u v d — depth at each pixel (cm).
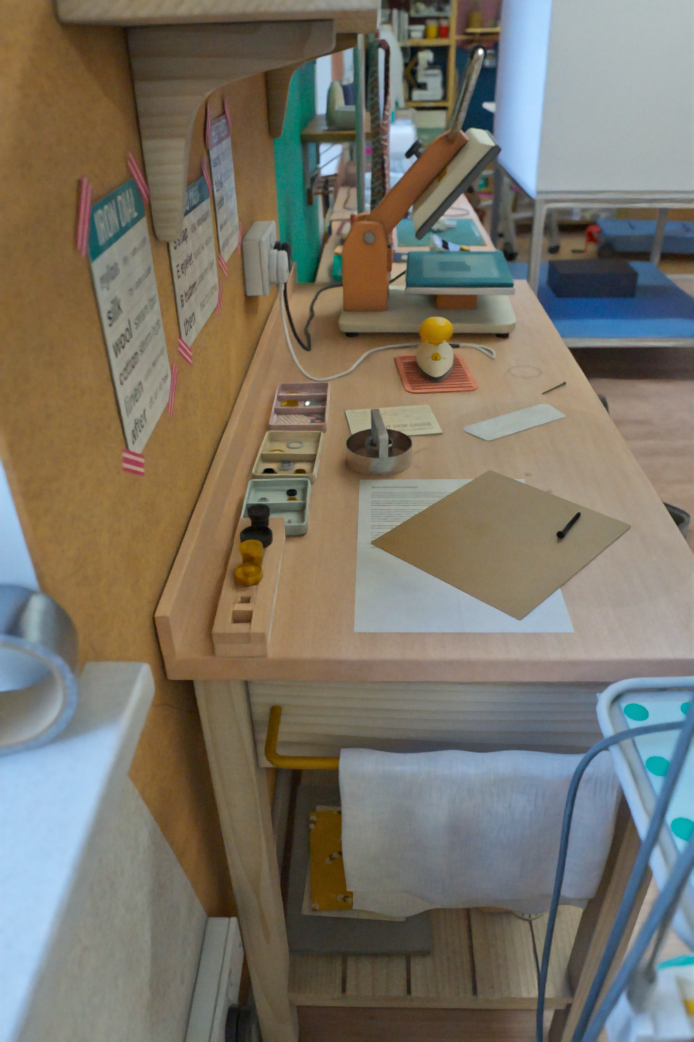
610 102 283.3
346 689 75.0
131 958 61.4
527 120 313.7
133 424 62.3
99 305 54.7
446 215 300.3
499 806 71.7
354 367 130.1
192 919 82.0
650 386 343.8
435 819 72.8
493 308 148.0
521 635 72.0
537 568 80.6
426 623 73.7
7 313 41.3
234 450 99.5
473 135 134.1
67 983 48.5
